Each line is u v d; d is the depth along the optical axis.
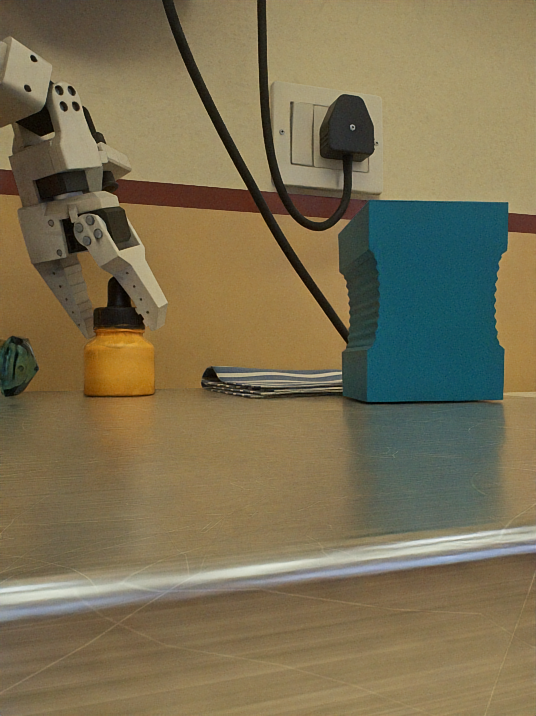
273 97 0.583
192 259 0.562
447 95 0.654
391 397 0.315
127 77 0.546
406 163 0.637
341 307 0.610
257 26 0.586
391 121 0.632
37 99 0.366
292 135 0.587
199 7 0.568
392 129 0.632
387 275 0.309
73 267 0.431
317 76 0.606
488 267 0.314
